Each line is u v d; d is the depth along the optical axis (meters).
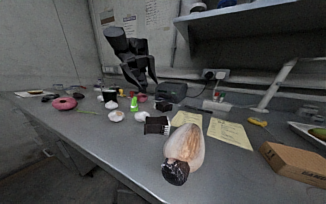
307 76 0.432
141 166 0.167
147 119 0.265
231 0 0.376
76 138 0.224
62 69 0.822
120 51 0.303
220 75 0.524
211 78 0.568
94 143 0.212
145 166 0.167
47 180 0.719
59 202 0.605
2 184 0.679
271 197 0.134
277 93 0.523
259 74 0.500
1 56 0.574
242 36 0.493
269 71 0.480
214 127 0.308
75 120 0.302
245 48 0.511
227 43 0.535
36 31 0.656
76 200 0.619
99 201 0.621
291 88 0.493
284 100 0.499
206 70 0.563
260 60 0.503
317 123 0.379
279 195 0.137
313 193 0.142
